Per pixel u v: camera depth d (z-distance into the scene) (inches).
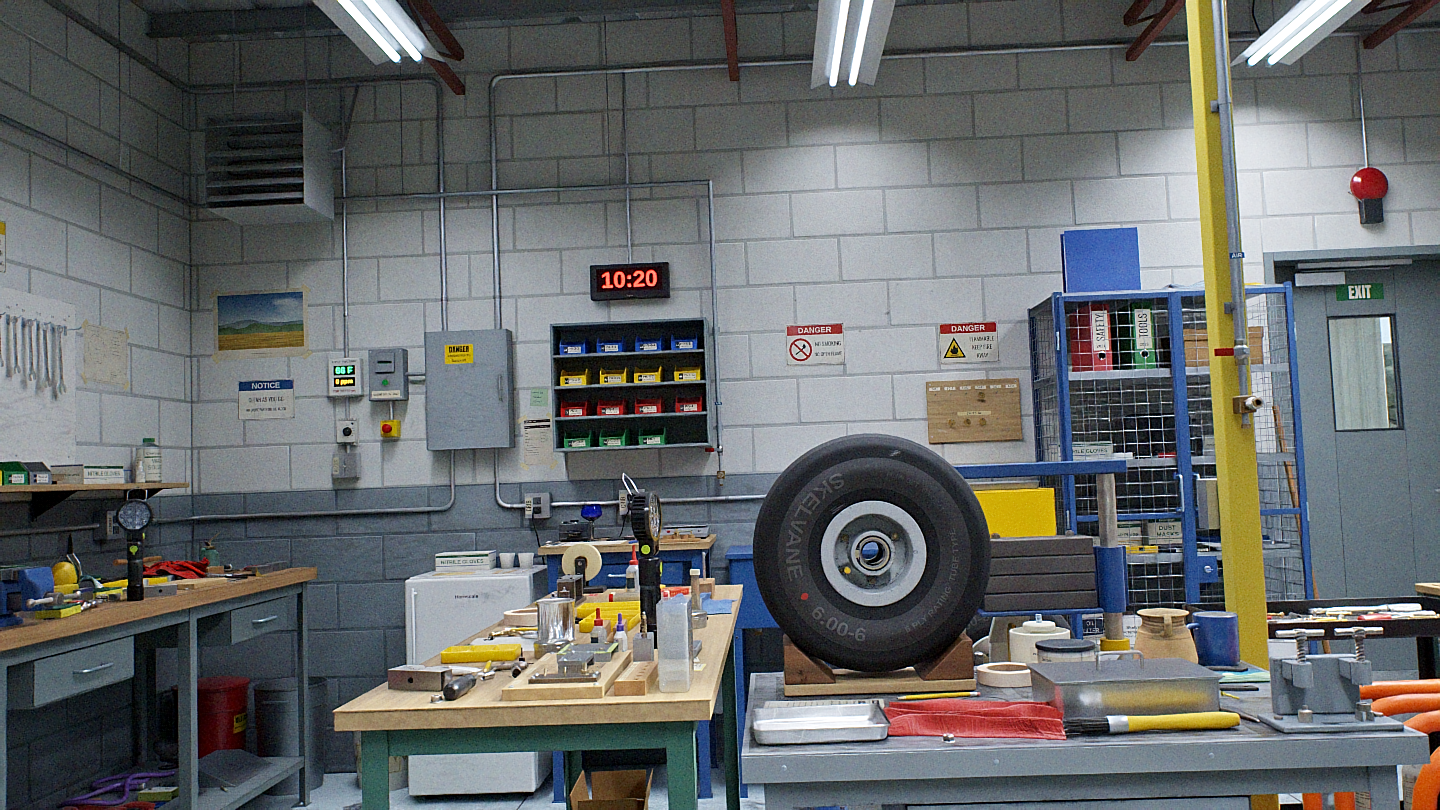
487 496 187.53
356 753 174.60
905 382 186.03
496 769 164.55
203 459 189.70
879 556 83.24
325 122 192.55
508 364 185.45
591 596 120.25
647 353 180.47
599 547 165.08
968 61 188.98
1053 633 85.70
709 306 188.06
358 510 187.43
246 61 193.73
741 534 185.55
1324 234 184.95
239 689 177.70
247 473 189.25
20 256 148.20
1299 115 186.32
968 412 184.76
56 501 148.63
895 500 78.70
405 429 188.75
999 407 184.63
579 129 190.77
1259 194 185.80
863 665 78.27
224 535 188.80
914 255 187.31
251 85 193.42
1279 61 179.41
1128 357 171.68
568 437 184.24
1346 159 185.55
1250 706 69.75
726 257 188.48
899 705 70.09
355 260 190.87
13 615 107.43
